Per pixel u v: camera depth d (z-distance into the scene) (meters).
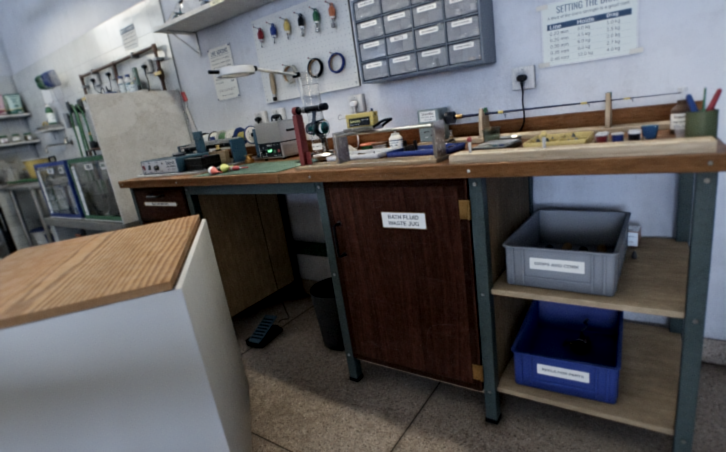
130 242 1.276
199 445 0.975
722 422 1.246
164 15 2.625
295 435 1.457
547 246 1.446
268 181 1.573
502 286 1.266
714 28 1.240
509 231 1.427
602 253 1.081
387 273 1.434
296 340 2.100
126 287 0.871
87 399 0.870
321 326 1.952
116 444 0.910
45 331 0.816
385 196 1.342
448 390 1.579
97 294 0.853
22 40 3.895
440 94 1.785
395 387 1.640
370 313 1.537
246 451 1.270
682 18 1.274
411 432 1.398
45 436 0.857
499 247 1.337
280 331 2.191
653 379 1.280
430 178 1.194
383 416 1.491
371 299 1.513
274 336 2.147
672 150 0.867
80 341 0.842
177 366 0.918
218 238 2.113
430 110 1.657
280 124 2.039
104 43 3.083
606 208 1.561
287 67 2.154
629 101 1.419
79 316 0.831
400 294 1.431
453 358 1.388
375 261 1.448
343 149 1.442
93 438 0.891
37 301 0.859
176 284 0.907
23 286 0.977
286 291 2.733
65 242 1.412
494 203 1.278
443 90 1.773
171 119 2.717
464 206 1.198
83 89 3.374
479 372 1.344
